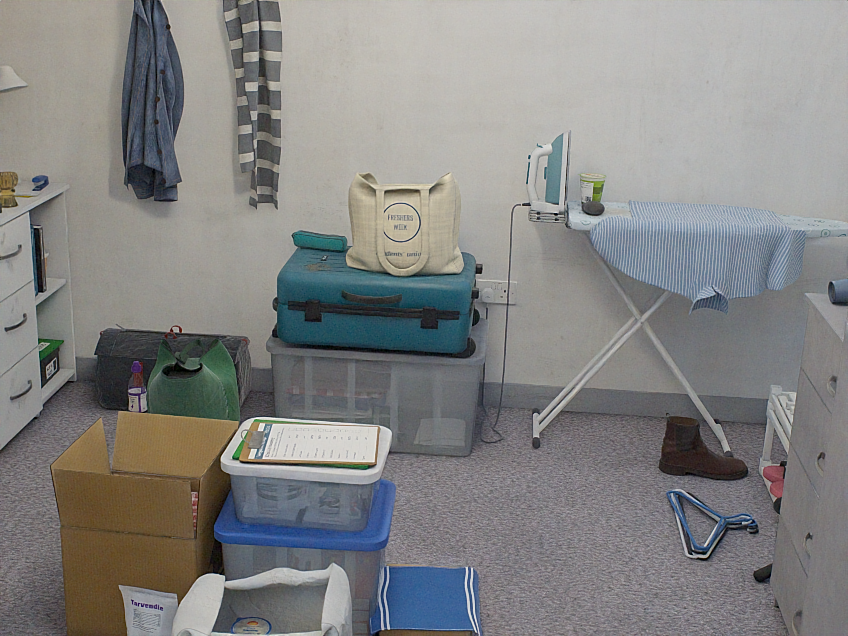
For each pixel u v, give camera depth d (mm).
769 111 4086
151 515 2797
